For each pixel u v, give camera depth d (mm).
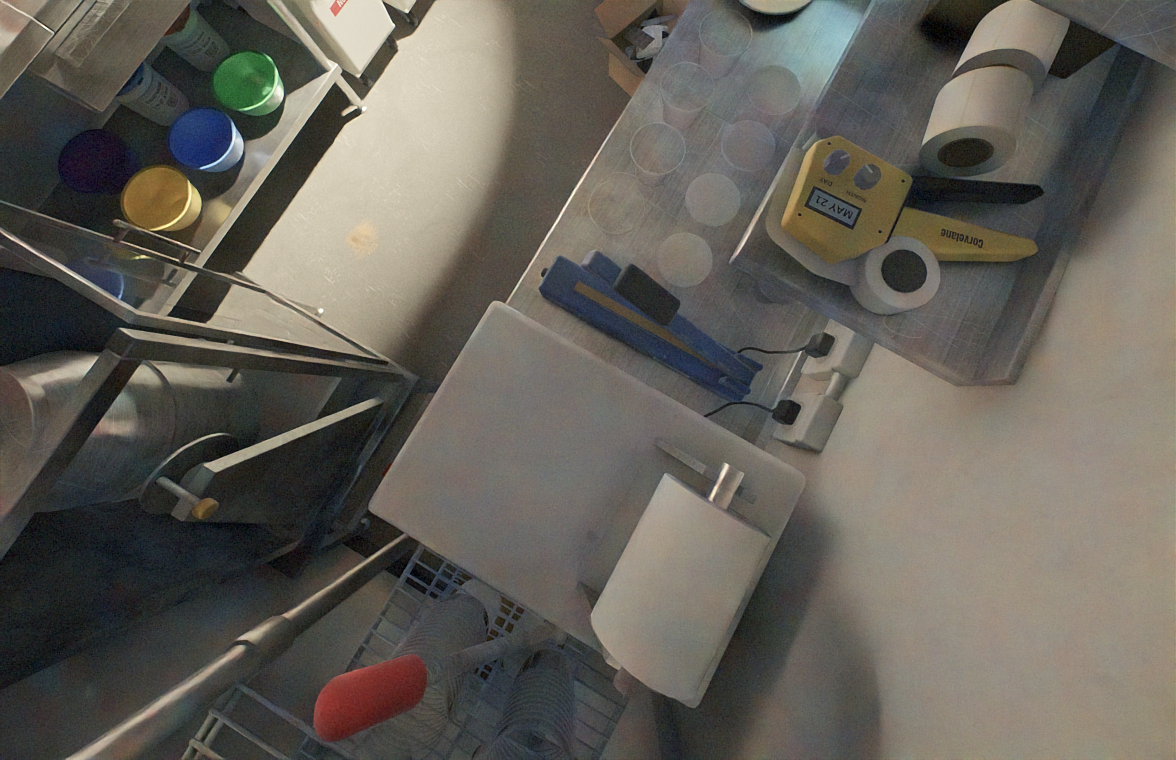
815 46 982
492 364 480
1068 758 223
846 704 358
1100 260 354
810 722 382
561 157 1861
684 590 314
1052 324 364
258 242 1801
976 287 413
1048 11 374
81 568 835
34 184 1557
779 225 399
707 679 439
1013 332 383
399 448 1572
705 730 516
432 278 1786
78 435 539
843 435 569
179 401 832
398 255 1798
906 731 303
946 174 425
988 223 422
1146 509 245
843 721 353
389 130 1872
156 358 577
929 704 298
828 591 446
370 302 1770
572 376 478
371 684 278
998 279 414
